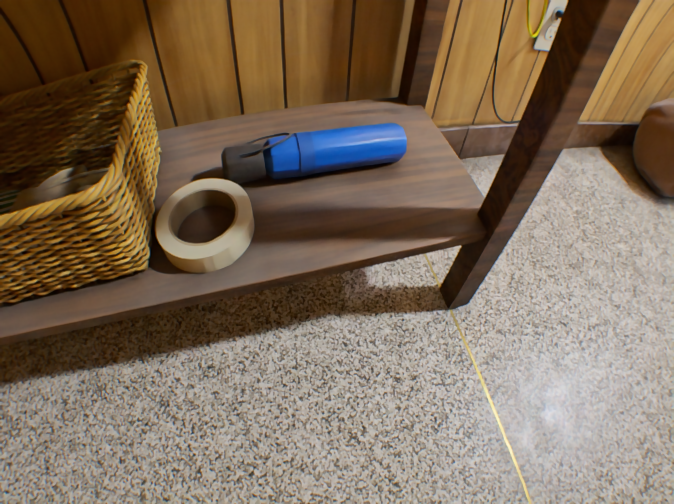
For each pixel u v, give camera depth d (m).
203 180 0.401
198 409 0.443
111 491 0.366
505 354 0.516
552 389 0.485
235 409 0.448
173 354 0.483
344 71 0.551
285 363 0.490
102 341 0.481
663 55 0.678
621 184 0.802
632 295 0.595
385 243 0.396
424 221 0.419
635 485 0.395
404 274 0.590
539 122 0.299
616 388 0.484
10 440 0.377
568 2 0.226
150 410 0.434
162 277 0.351
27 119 0.362
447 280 0.541
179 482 0.387
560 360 0.512
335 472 0.412
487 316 0.553
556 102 0.272
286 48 0.493
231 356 0.490
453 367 0.501
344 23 0.487
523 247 0.643
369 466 0.419
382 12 0.487
